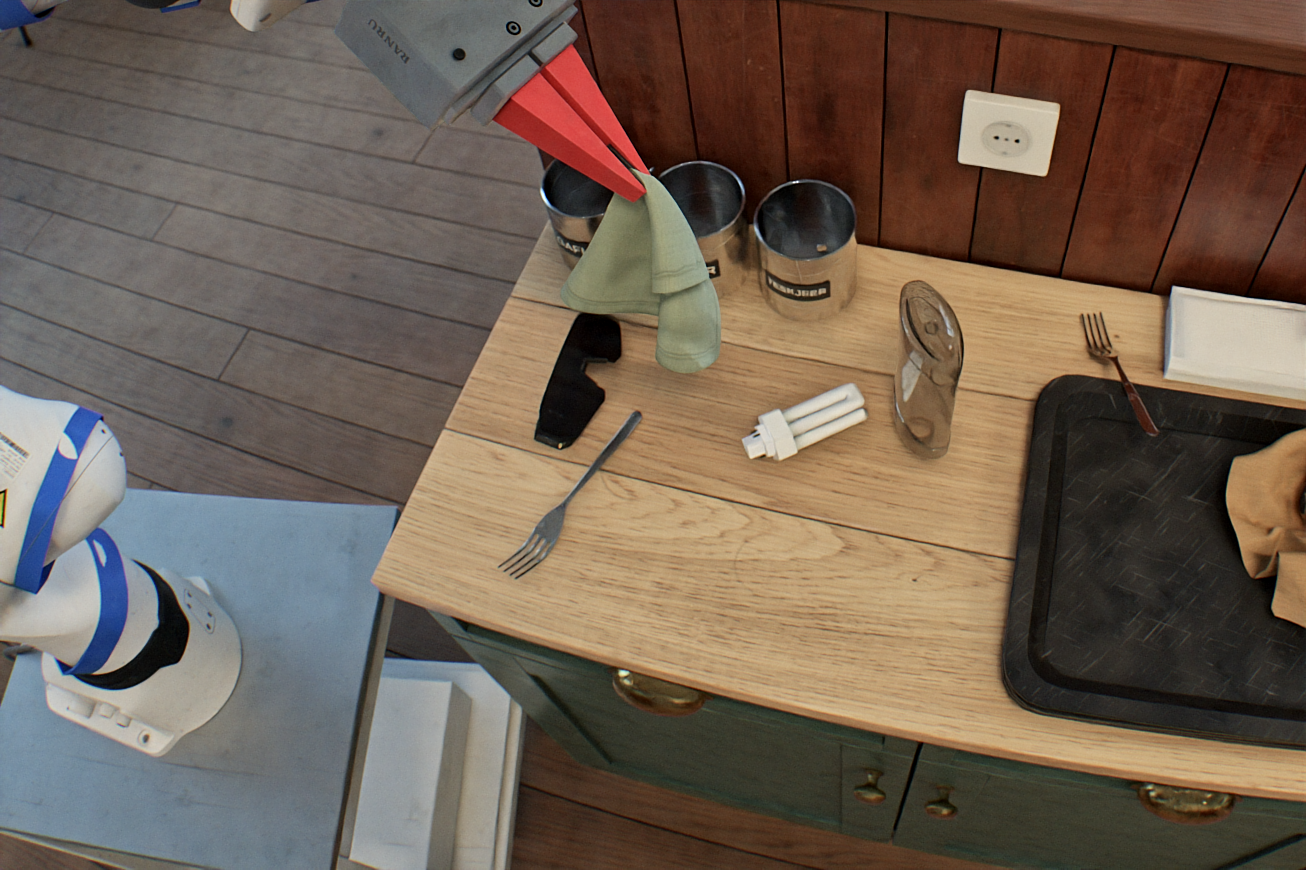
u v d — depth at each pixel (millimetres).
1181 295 1008
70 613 717
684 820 1460
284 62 2704
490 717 1377
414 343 2084
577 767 1516
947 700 790
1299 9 837
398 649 1645
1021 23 859
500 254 2243
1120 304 1055
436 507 913
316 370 2037
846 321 1051
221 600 956
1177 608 811
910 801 1075
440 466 942
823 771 1083
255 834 797
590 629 836
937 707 786
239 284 2189
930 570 868
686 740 1129
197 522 1015
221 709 877
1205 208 964
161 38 2797
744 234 1044
